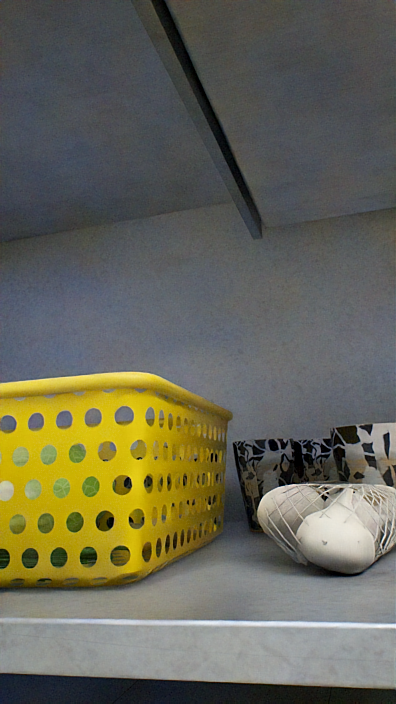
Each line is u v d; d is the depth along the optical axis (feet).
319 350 3.405
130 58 2.404
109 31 2.254
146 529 1.371
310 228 3.562
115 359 3.751
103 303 3.852
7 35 2.247
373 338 3.334
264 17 1.716
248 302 3.580
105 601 1.218
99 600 1.231
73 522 2.094
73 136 2.924
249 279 3.607
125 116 2.785
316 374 3.383
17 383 1.406
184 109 2.756
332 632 0.952
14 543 1.379
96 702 2.803
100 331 3.819
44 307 3.970
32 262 4.067
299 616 1.007
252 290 3.588
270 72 1.953
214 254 3.703
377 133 2.342
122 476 2.426
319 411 3.338
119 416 3.668
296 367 3.422
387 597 1.117
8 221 3.824
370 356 3.319
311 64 1.925
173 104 2.715
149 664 1.021
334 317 3.418
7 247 4.149
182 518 1.655
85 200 3.594
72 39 2.285
